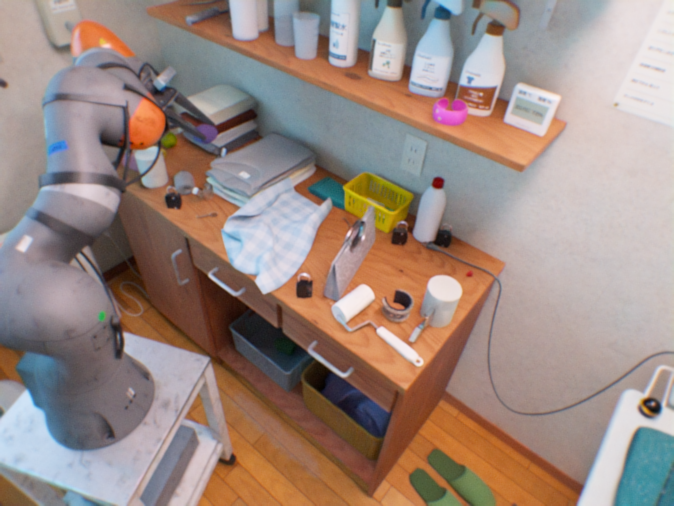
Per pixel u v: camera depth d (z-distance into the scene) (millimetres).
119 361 987
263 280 1168
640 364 1101
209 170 1438
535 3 930
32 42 1504
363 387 1167
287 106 1565
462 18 1039
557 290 1253
